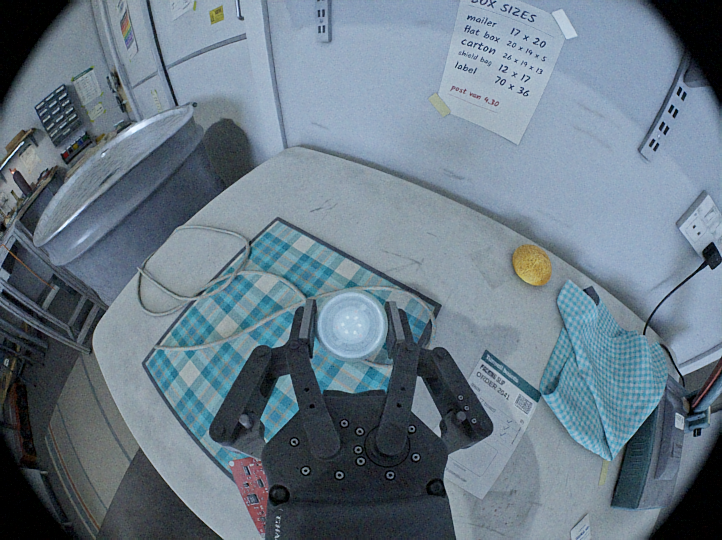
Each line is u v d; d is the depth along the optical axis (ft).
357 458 0.239
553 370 0.703
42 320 2.399
